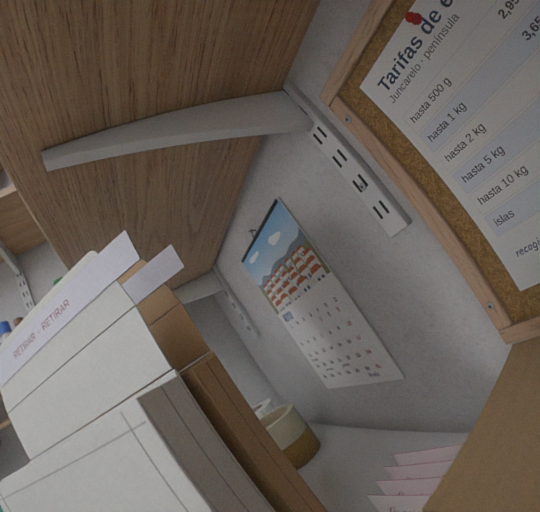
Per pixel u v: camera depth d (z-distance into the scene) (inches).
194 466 4.80
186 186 13.92
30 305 25.92
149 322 9.21
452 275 9.85
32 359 7.33
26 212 23.71
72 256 12.57
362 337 15.28
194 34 7.16
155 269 9.30
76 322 7.07
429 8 6.09
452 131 7.40
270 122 10.45
